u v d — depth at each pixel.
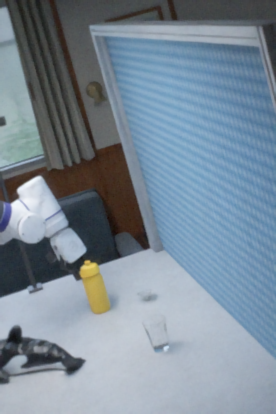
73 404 2.463
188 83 2.387
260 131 1.919
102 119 4.763
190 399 2.309
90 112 4.741
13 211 2.821
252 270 2.347
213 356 2.520
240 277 2.497
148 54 2.746
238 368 2.404
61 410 2.446
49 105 4.610
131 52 2.988
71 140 4.617
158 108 2.854
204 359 2.518
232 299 2.677
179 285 3.146
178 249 3.278
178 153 2.777
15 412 2.507
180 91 2.501
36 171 4.732
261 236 2.165
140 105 3.126
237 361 2.447
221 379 2.370
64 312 3.196
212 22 1.958
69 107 4.646
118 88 3.444
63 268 3.033
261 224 2.134
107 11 4.651
